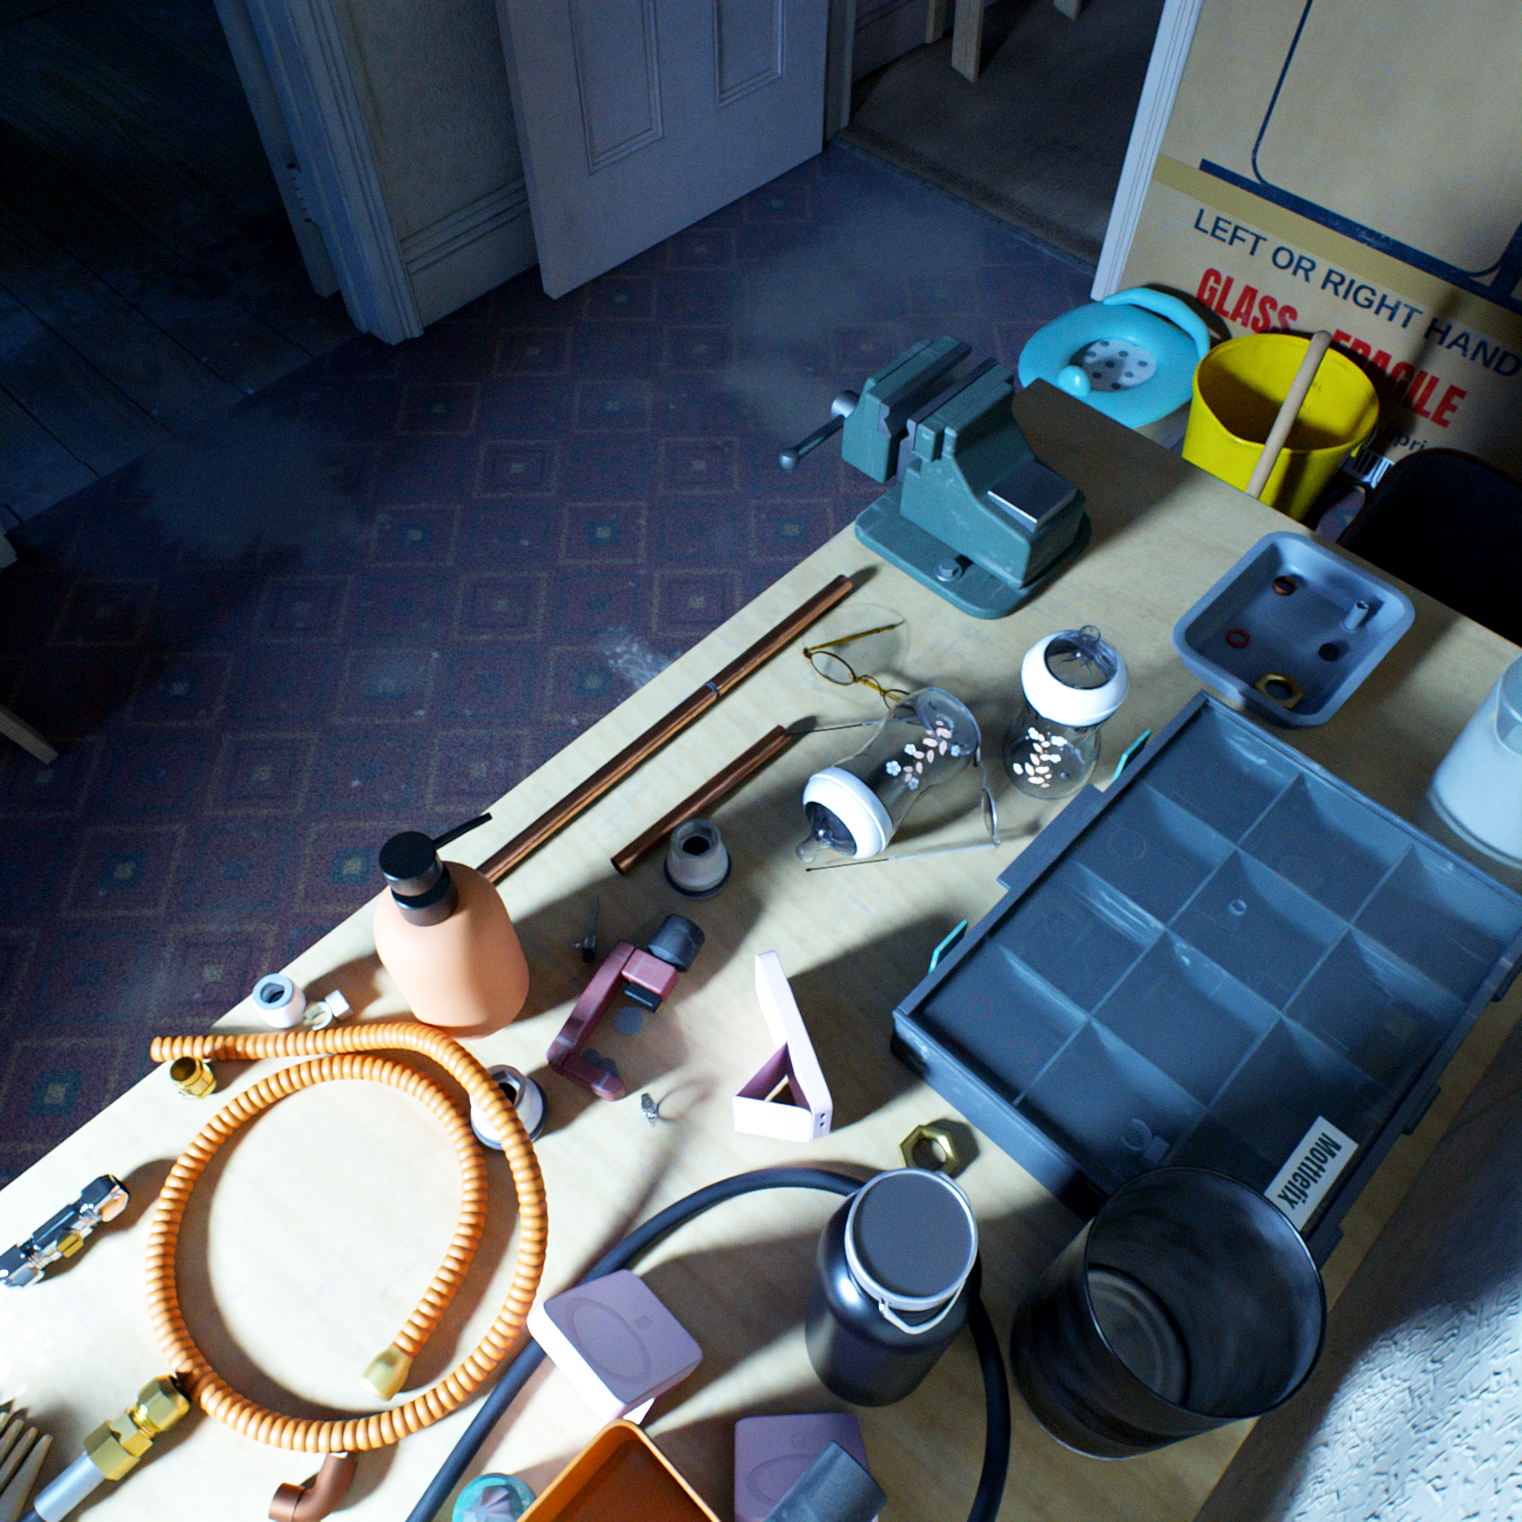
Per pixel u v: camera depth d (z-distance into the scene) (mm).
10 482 2236
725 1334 695
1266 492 1996
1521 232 1798
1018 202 2721
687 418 2329
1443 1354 598
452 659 2007
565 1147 754
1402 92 1802
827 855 867
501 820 884
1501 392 1945
